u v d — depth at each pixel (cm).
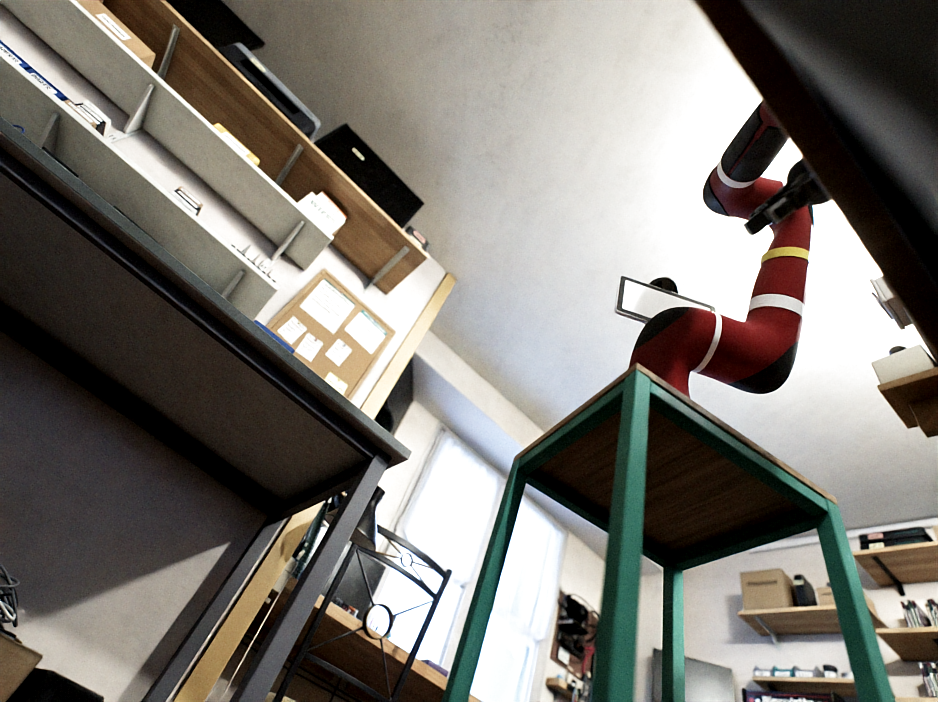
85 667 110.8
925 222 38.9
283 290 190.2
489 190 228.6
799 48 17.5
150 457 136.8
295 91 227.2
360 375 195.2
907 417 78.5
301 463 129.2
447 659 243.7
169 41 177.5
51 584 113.0
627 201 211.9
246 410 120.6
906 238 40.1
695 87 177.9
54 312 119.7
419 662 173.6
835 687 241.7
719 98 177.7
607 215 218.6
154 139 181.8
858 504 279.3
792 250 104.8
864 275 200.5
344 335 198.7
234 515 144.3
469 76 199.7
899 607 253.5
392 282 219.8
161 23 175.8
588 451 86.2
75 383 132.9
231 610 132.7
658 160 197.5
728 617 311.4
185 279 96.0
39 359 130.0
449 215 242.7
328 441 117.6
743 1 34.7
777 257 106.1
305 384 105.4
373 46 203.8
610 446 83.6
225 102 188.1
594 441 84.1
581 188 214.6
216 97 188.0
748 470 73.6
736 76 172.0
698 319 99.2
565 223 227.3
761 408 258.3
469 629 70.4
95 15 161.1
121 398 132.8
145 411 135.3
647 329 102.6
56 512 119.0
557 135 203.7
